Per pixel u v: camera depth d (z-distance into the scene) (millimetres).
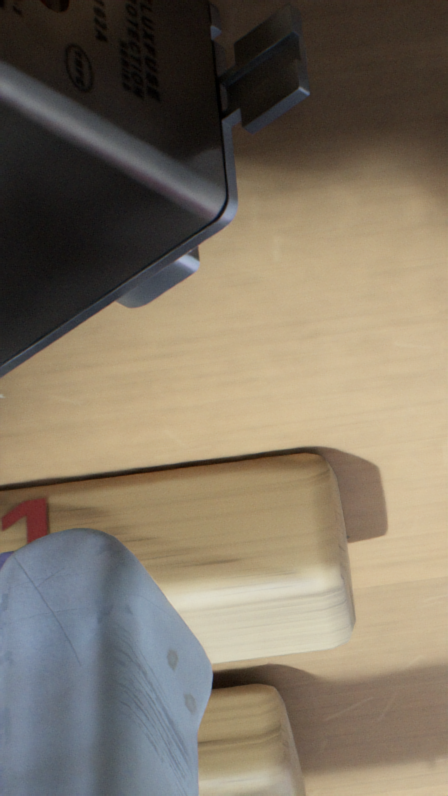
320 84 266
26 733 166
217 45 248
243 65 244
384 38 261
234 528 328
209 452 333
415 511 355
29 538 329
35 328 252
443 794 455
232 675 398
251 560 326
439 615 387
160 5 242
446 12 258
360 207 287
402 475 345
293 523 328
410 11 257
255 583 325
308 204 285
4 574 176
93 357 309
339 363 317
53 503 331
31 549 177
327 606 330
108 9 234
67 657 170
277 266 296
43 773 163
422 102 271
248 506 330
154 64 237
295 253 294
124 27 235
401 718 421
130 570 174
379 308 307
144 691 170
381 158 279
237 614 329
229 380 318
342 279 300
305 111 270
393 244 295
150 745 168
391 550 365
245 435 331
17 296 246
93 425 324
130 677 169
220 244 291
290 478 331
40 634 171
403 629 390
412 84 268
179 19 244
